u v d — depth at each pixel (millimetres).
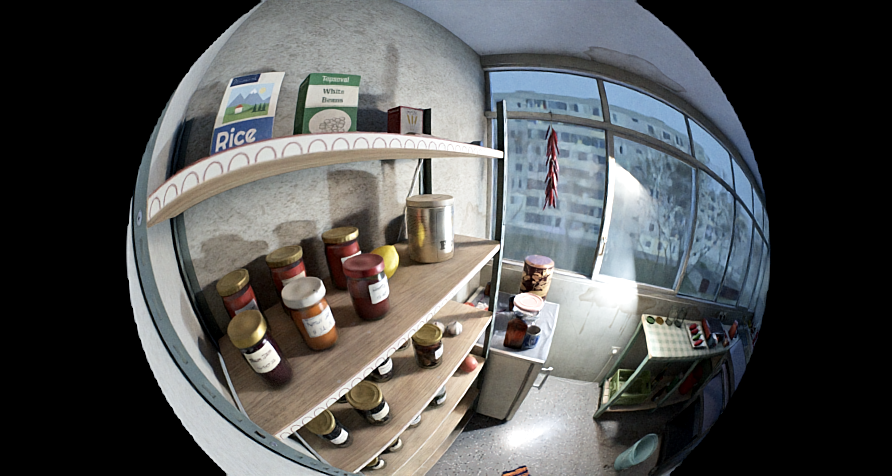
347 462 256
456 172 1039
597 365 1349
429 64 650
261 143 111
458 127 967
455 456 946
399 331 358
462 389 830
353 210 581
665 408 608
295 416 159
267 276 376
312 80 212
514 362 966
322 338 286
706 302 631
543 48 711
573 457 711
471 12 437
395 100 588
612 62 526
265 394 170
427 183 830
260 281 358
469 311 897
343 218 557
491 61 974
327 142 173
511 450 951
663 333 796
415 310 416
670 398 612
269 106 176
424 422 658
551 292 1387
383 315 388
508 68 981
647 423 614
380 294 369
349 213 571
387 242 733
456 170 1036
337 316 383
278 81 162
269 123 194
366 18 288
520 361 946
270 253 346
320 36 228
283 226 400
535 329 1012
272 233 376
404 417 439
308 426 257
